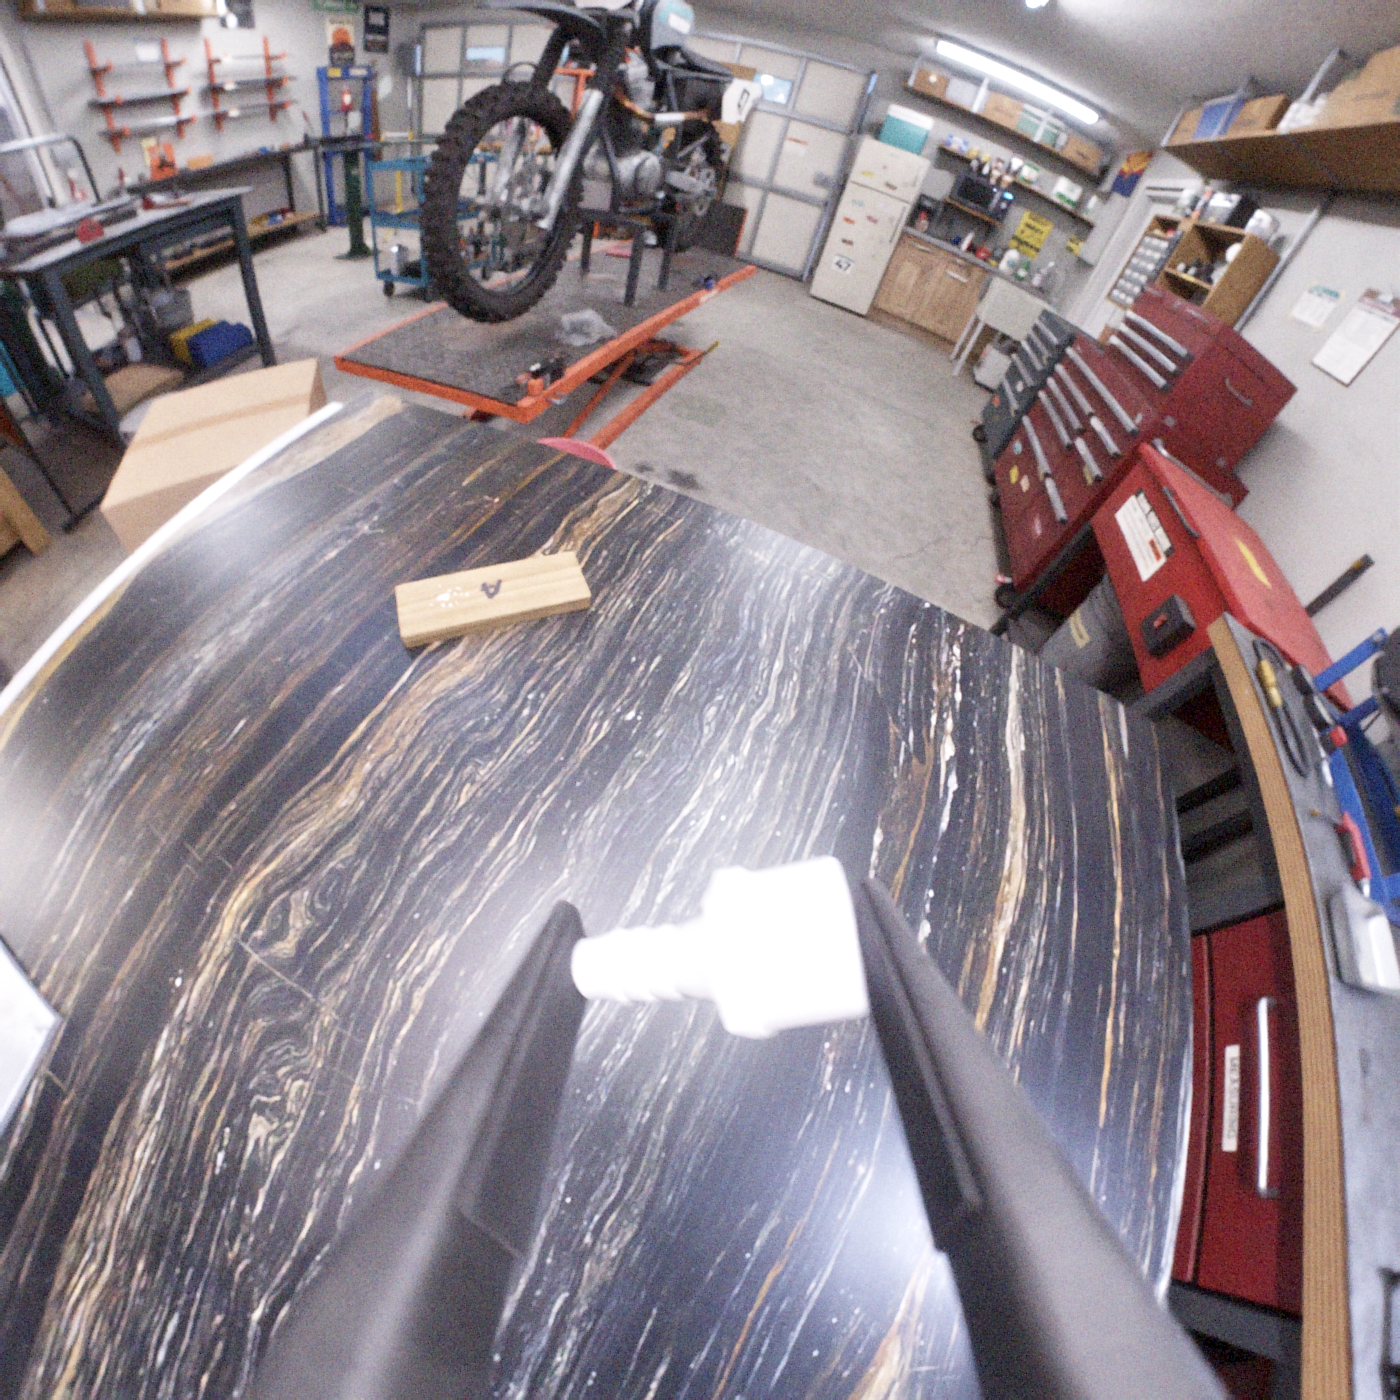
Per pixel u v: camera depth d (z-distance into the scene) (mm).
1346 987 282
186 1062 209
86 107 1142
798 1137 287
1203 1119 358
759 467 2105
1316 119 537
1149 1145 295
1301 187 836
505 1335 171
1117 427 1360
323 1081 239
